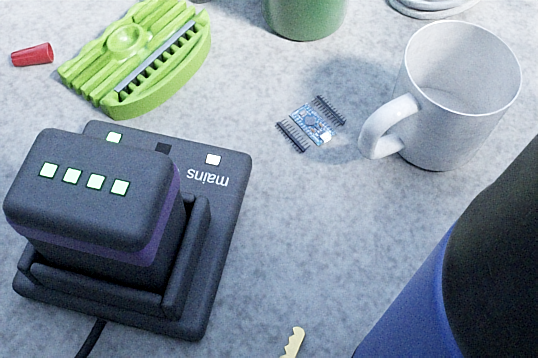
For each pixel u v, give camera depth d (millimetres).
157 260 284
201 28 443
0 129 406
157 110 423
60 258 298
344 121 423
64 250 283
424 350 176
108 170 269
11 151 397
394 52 466
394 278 362
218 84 439
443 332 160
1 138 402
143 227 257
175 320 319
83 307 326
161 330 323
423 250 373
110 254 268
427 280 176
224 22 474
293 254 367
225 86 438
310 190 393
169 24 451
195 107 426
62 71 419
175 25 453
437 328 162
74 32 460
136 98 404
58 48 450
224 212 362
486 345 138
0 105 417
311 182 397
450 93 438
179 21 455
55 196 260
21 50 431
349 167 405
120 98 410
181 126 416
